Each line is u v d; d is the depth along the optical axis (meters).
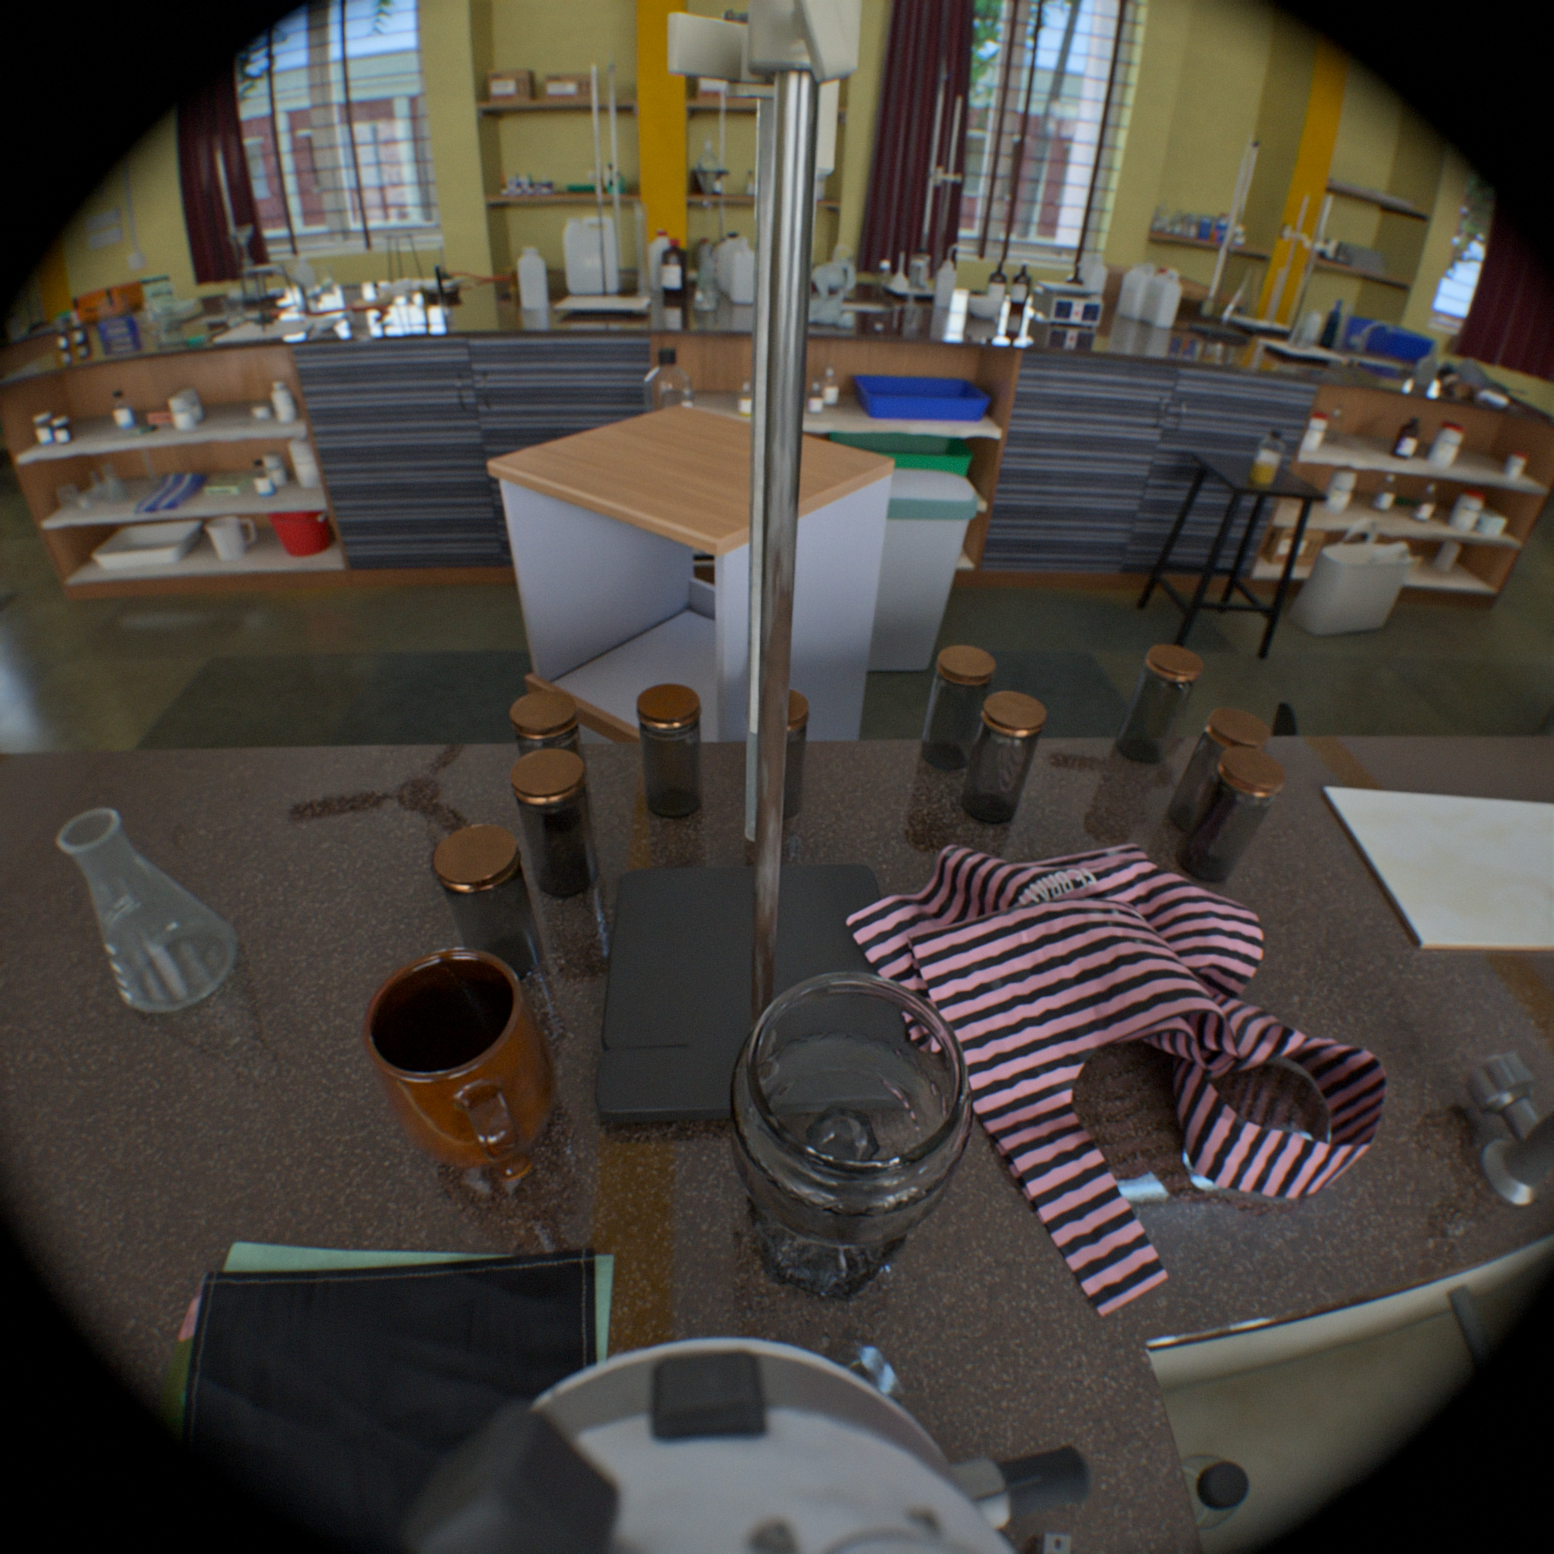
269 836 0.647
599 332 2.397
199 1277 0.381
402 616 2.725
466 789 0.706
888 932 0.558
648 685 1.512
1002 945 0.526
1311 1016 0.555
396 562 2.836
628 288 3.111
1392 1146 0.474
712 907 0.585
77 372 2.586
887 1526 0.059
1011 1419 0.360
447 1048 0.474
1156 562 3.084
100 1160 0.422
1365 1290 0.404
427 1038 0.458
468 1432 0.341
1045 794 0.739
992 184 4.190
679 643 1.639
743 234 4.711
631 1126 0.476
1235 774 0.595
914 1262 0.421
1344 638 2.964
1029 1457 0.118
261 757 0.726
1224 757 0.611
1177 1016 0.435
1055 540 2.994
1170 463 2.821
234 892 0.597
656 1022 0.508
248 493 2.729
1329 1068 0.501
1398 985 0.578
